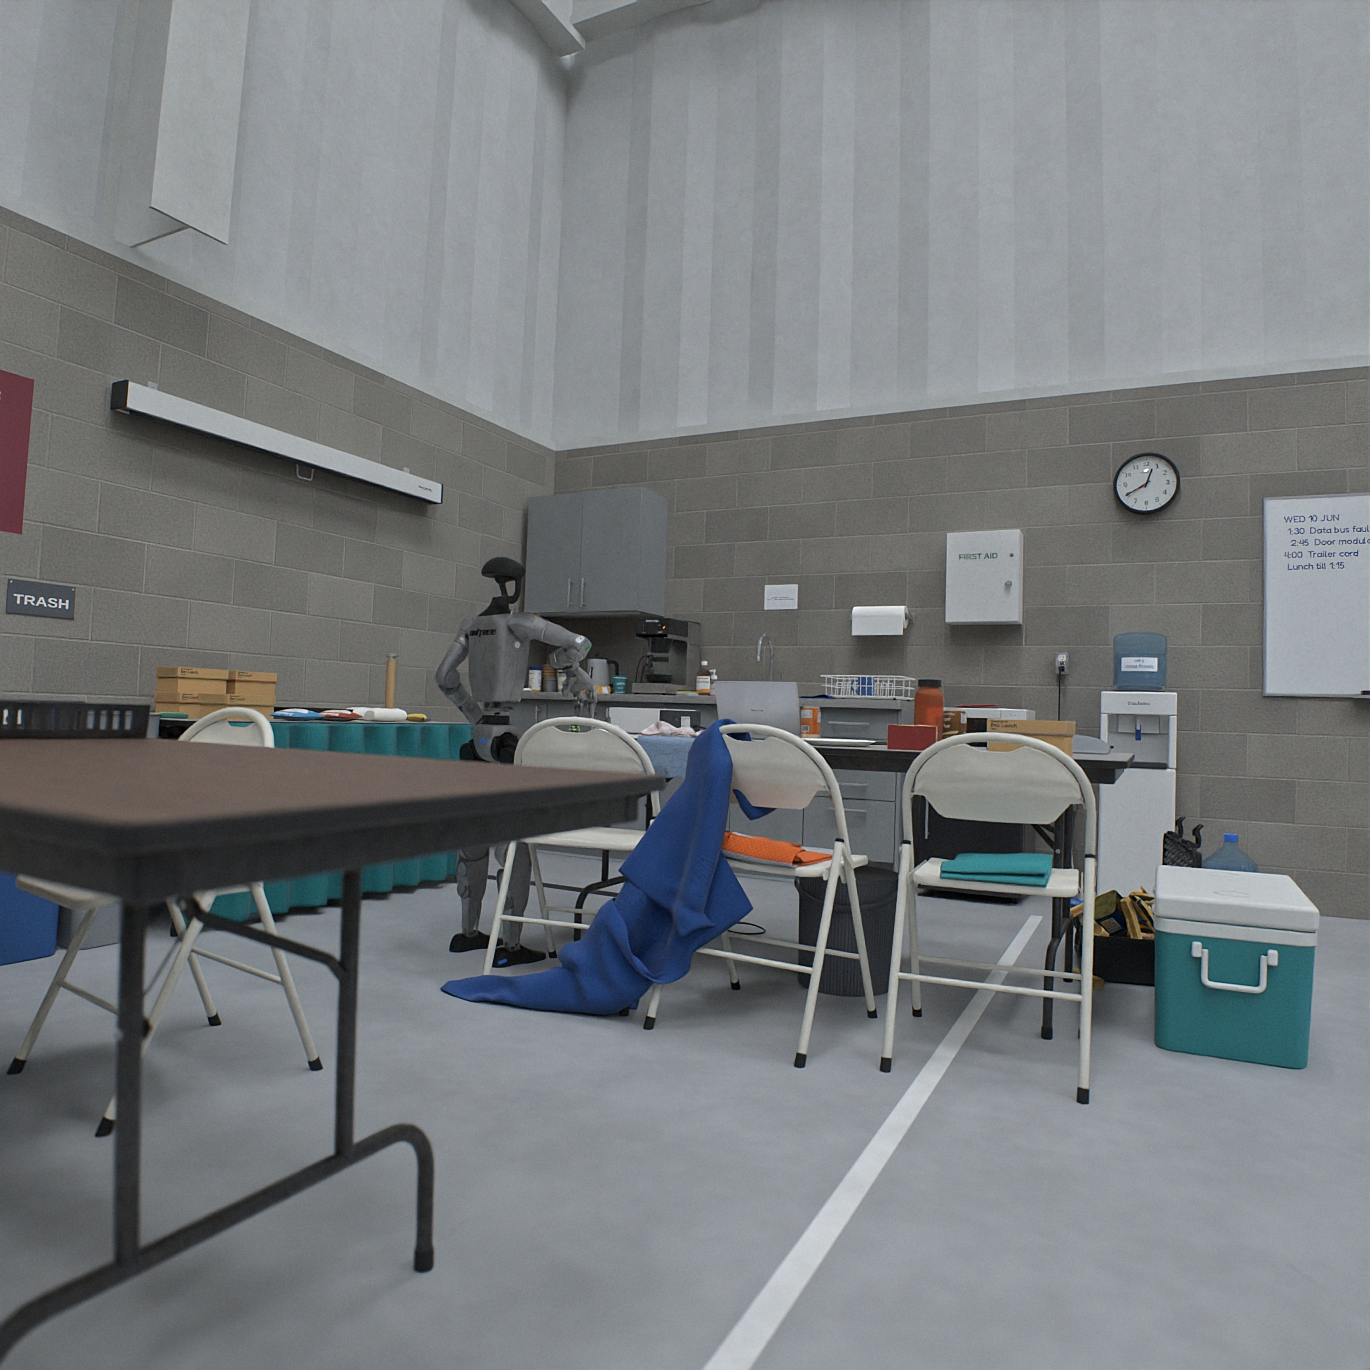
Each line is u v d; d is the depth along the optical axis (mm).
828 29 5537
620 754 2701
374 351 4864
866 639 5137
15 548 3207
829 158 5499
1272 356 4435
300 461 4214
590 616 5845
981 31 5115
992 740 2215
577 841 2724
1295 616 4214
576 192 6361
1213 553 4392
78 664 3414
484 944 3184
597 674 5534
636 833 2954
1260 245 4483
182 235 3904
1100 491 4634
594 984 2493
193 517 3831
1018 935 3632
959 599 4773
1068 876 2336
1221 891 2427
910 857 2417
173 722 3174
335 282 4661
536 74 6043
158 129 3256
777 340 5580
